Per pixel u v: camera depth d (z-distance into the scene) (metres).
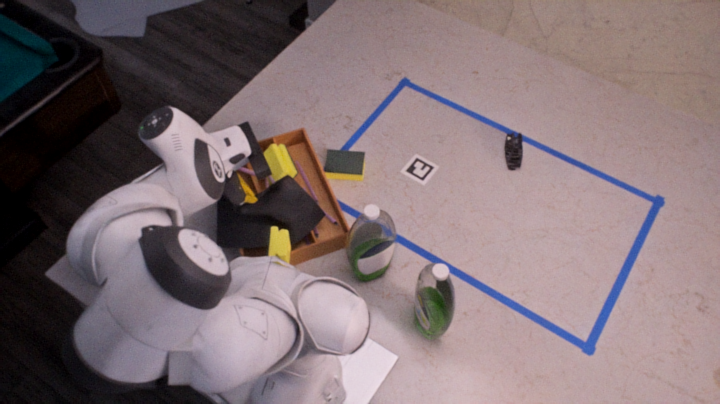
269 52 2.920
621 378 1.278
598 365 1.294
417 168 1.583
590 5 1.614
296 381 1.145
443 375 1.285
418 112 1.690
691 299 1.375
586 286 1.395
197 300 0.654
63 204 2.451
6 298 2.226
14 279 2.268
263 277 0.919
